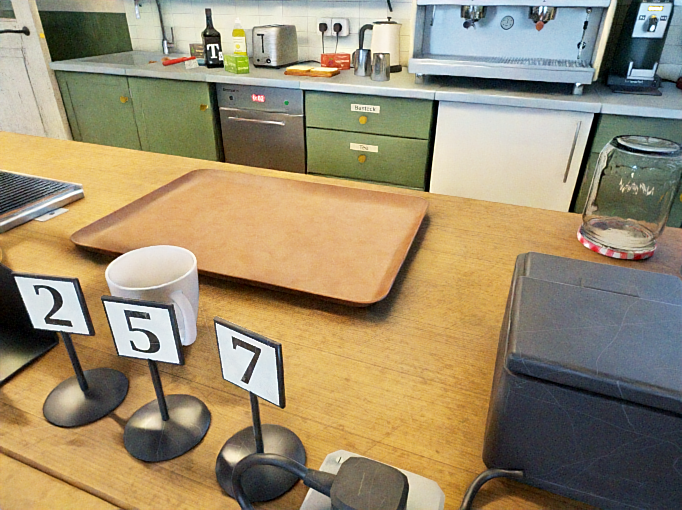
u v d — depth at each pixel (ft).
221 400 1.381
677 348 0.991
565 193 6.215
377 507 0.830
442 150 6.561
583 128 5.790
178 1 9.102
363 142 6.882
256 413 1.107
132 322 1.117
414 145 6.619
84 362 1.518
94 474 1.167
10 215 2.371
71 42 10.543
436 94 6.117
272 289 1.851
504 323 1.375
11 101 9.103
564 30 6.198
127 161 3.309
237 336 1.009
